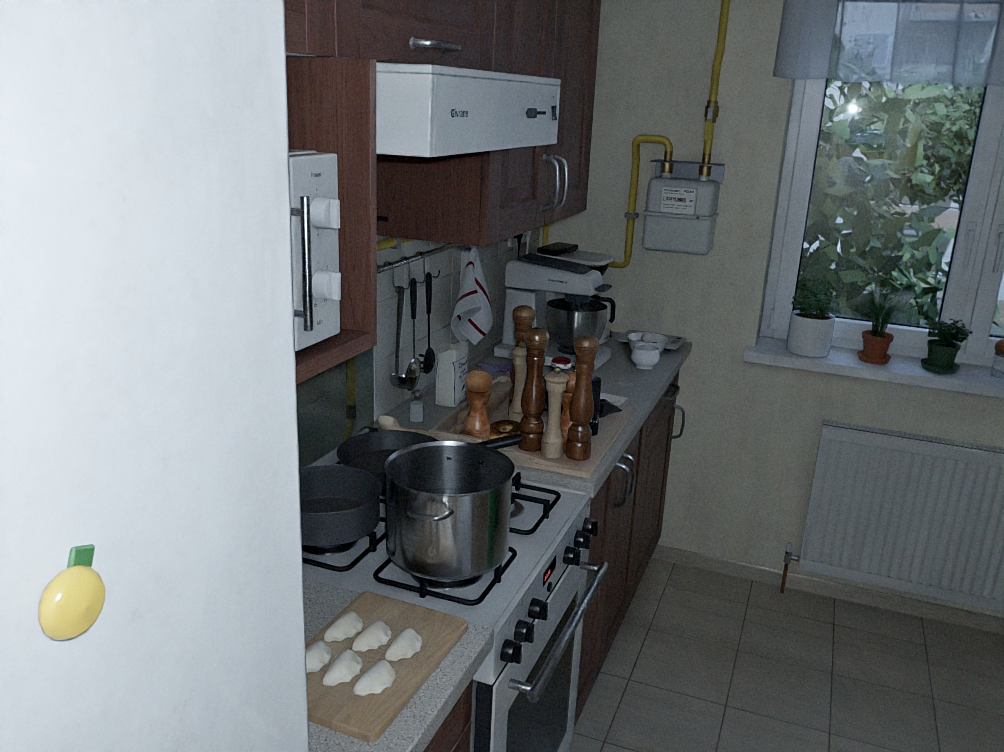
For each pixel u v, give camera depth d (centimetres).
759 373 311.3
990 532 288.0
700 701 263.6
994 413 286.6
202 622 58.3
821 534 309.2
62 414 44.6
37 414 43.1
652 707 260.0
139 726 53.8
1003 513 285.2
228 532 59.6
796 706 263.0
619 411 231.1
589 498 193.2
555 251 298.9
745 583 330.2
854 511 302.6
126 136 45.8
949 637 301.2
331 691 121.7
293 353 63.9
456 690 127.6
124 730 52.6
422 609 142.1
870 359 294.1
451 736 139.5
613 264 315.4
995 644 298.2
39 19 39.8
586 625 229.9
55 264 42.8
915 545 298.3
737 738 248.7
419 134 122.5
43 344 42.8
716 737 248.7
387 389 226.9
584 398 199.6
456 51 160.0
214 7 50.5
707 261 307.0
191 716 58.7
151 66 46.7
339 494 178.2
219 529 58.6
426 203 191.1
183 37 48.5
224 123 52.9
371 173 124.4
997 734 254.3
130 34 45.0
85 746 49.7
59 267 43.0
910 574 302.1
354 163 124.7
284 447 64.5
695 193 285.5
